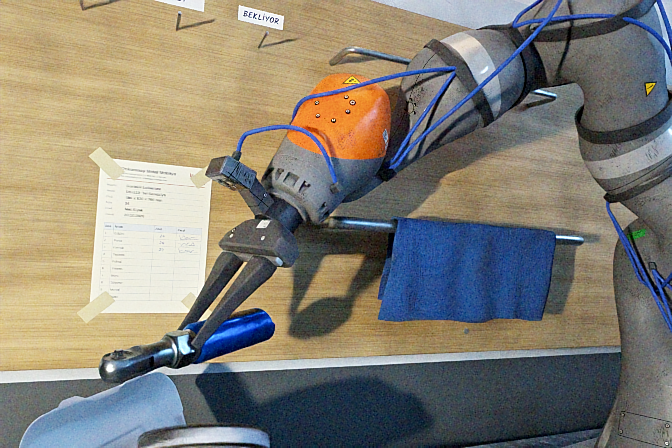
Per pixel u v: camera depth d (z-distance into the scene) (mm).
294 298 751
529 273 827
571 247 981
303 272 756
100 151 642
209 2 698
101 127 644
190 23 687
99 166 641
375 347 806
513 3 944
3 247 601
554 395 992
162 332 675
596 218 1008
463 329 877
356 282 792
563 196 971
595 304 1009
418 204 838
